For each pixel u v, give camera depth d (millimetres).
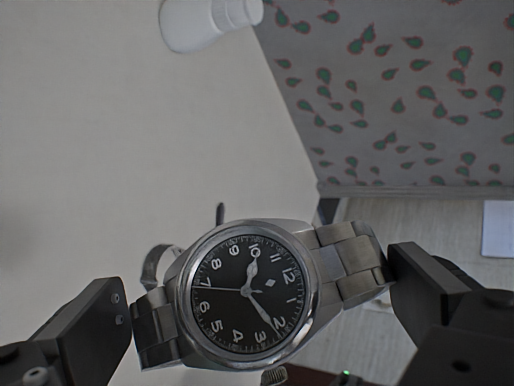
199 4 464
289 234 106
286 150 803
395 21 598
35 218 369
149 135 487
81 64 407
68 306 104
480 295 81
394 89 688
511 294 77
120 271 454
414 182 844
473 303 78
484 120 677
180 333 106
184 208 544
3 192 345
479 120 680
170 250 522
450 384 50
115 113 444
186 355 104
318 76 718
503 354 55
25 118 359
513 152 707
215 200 604
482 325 71
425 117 711
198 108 566
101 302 109
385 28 611
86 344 98
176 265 110
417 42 611
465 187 802
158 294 112
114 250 446
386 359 1240
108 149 437
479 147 722
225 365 98
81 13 406
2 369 77
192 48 494
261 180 720
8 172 348
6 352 80
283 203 796
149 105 487
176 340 108
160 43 500
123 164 454
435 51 613
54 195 384
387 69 663
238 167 656
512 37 562
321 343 1350
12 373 75
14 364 78
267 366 97
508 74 604
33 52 365
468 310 76
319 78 721
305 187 886
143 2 475
